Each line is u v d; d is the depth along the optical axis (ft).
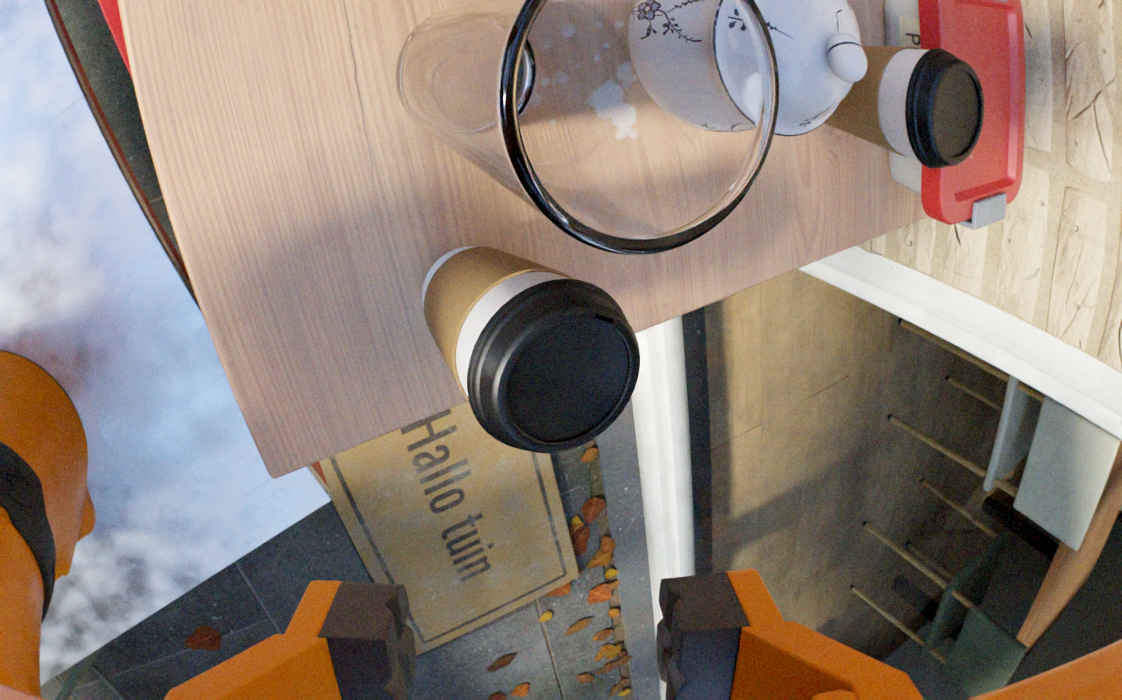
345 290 1.005
